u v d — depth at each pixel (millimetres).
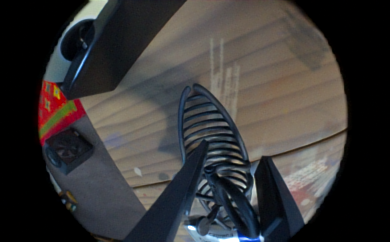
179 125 82
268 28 76
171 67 94
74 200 1567
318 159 95
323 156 94
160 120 109
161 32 88
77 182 1407
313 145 94
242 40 81
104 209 1468
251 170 80
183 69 93
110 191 1315
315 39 72
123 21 56
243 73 87
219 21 80
